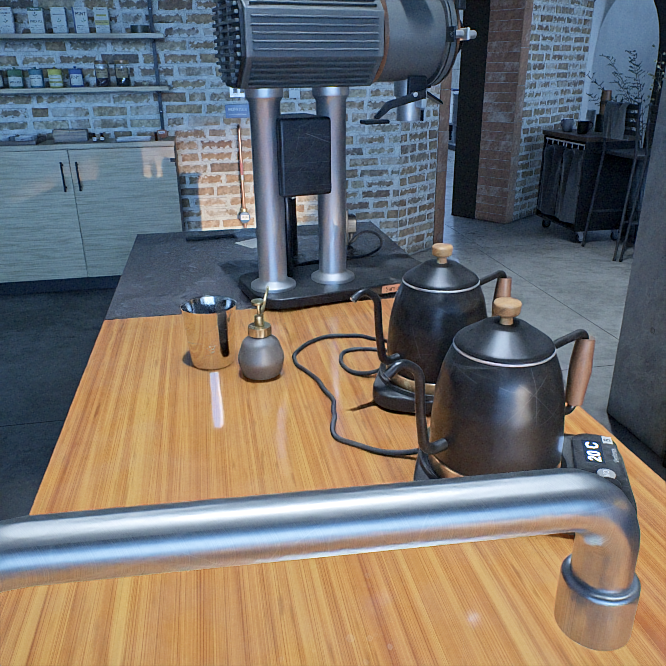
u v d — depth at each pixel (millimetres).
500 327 564
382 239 1449
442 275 730
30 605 495
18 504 2055
